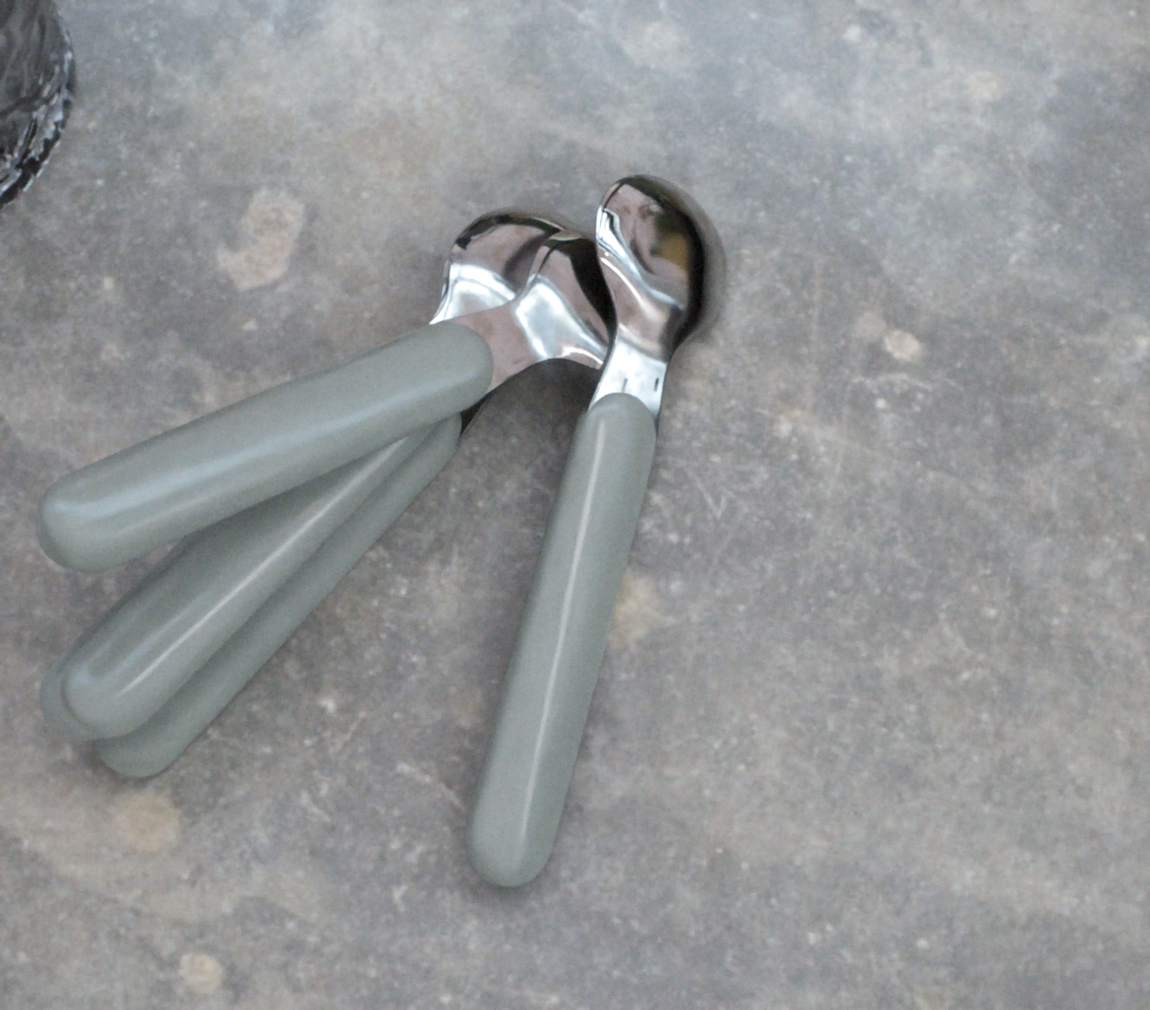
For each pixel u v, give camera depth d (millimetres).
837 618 470
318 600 468
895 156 504
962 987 445
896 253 496
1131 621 468
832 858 454
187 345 494
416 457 474
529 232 484
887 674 466
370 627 472
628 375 476
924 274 494
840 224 499
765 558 475
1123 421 482
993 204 499
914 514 477
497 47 515
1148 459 479
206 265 500
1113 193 499
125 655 431
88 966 451
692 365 489
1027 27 513
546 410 487
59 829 460
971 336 489
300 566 448
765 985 447
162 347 494
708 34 515
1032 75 509
